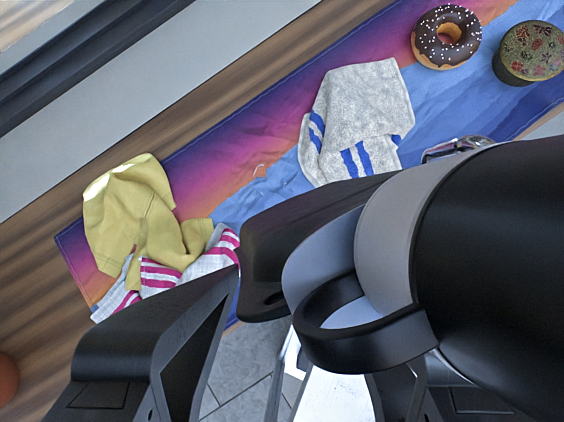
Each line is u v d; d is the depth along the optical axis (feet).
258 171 1.585
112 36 1.725
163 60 1.721
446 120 1.526
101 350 0.218
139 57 1.739
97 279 1.625
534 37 1.408
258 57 1.665
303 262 0.199
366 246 0.170
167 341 0.238
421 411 0.217
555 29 1.405
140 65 1.733
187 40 1.719
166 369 0.324
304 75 1.625
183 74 1.700
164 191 1.593
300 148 1.572
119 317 0.254
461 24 1.450
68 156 1.719
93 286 1.623
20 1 1.859
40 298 1.649
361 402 1.471
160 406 0.231
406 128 1.515
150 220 1.532
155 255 1.492
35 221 1.699
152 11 1.716
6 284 1.677
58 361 1.603
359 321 0.202
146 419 0.209
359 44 1.612
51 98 1.741
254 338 4.707
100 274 1.626
